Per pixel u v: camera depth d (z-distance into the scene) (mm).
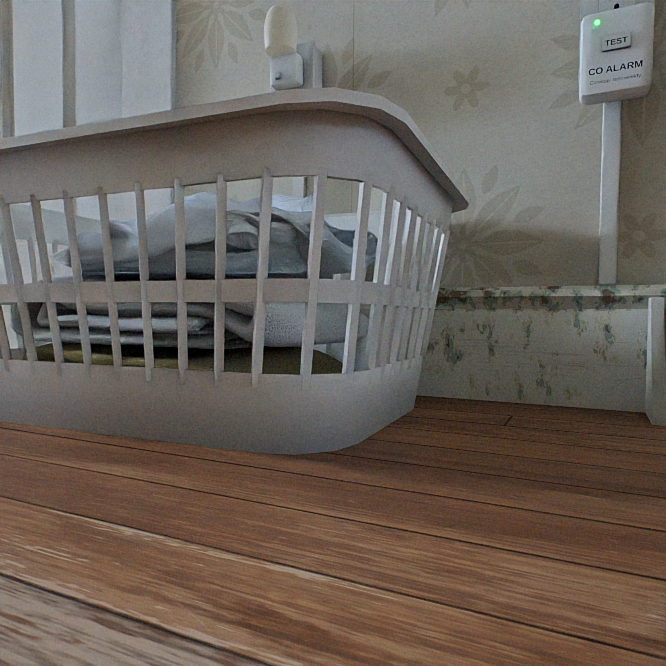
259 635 173
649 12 535
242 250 559
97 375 451
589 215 624
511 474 353
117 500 297
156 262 538
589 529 263
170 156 386
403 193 433
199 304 473
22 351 657
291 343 478
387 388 487
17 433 461
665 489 326
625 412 591
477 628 178
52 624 179
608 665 160
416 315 541
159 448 413
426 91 702
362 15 738
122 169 404
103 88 954
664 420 519
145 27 890
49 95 1020
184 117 358
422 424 514
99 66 957
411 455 399
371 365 431
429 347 695
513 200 659
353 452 406
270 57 766
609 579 213
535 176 648
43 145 422
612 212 603
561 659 163
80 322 446
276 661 160
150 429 439
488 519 274
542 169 644
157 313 498
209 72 853
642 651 167
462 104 683
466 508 290
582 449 423
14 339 1082
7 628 176
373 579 211
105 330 529
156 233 495
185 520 269
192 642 169
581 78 564
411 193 453
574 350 620
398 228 439
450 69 688
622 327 598
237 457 389
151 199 897
